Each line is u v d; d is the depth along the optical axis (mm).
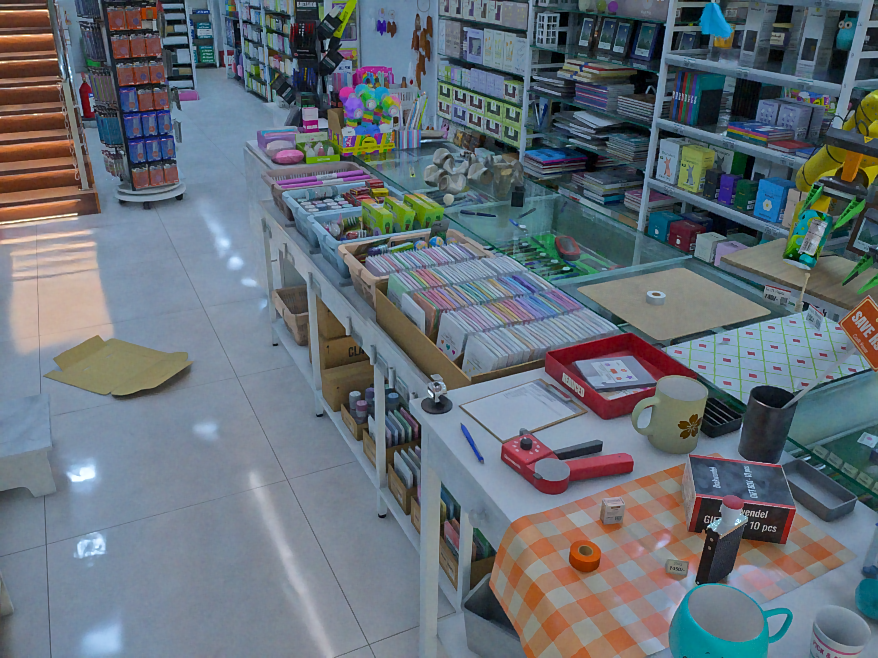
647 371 1729
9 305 3945
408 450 2406
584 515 1284
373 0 6298
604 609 1095
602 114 3926
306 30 3820
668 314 1937
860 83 2556
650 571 1168
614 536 1238
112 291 4128
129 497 2586
